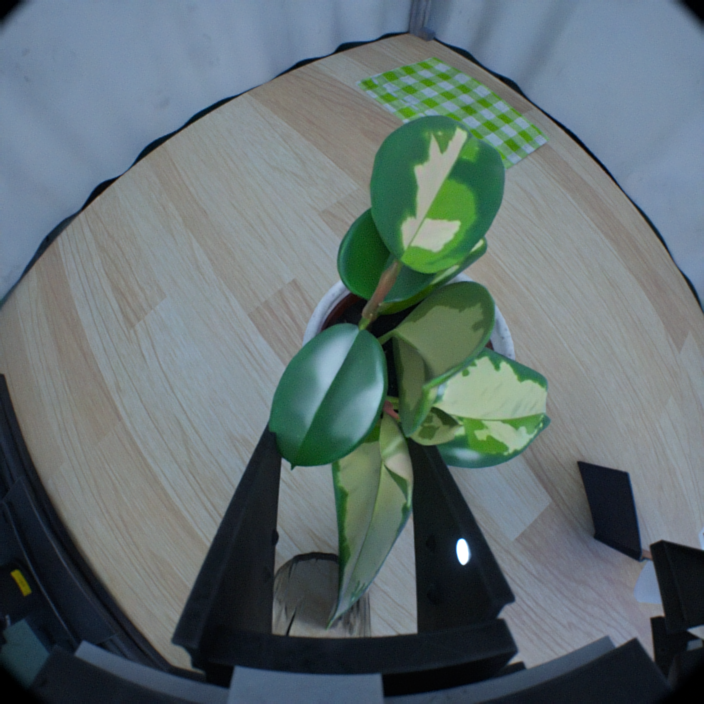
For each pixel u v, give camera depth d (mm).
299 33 267
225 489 216
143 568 198
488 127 280
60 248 257
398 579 203
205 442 223
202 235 255
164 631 185
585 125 270
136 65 182
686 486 209
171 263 250
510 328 241
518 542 208
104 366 232
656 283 254
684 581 76
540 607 193
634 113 199
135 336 238
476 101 290
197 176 269
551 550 205
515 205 265
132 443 221
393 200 71
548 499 214
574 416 227
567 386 232
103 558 197
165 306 243
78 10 96
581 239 260
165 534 206
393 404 107
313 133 278
